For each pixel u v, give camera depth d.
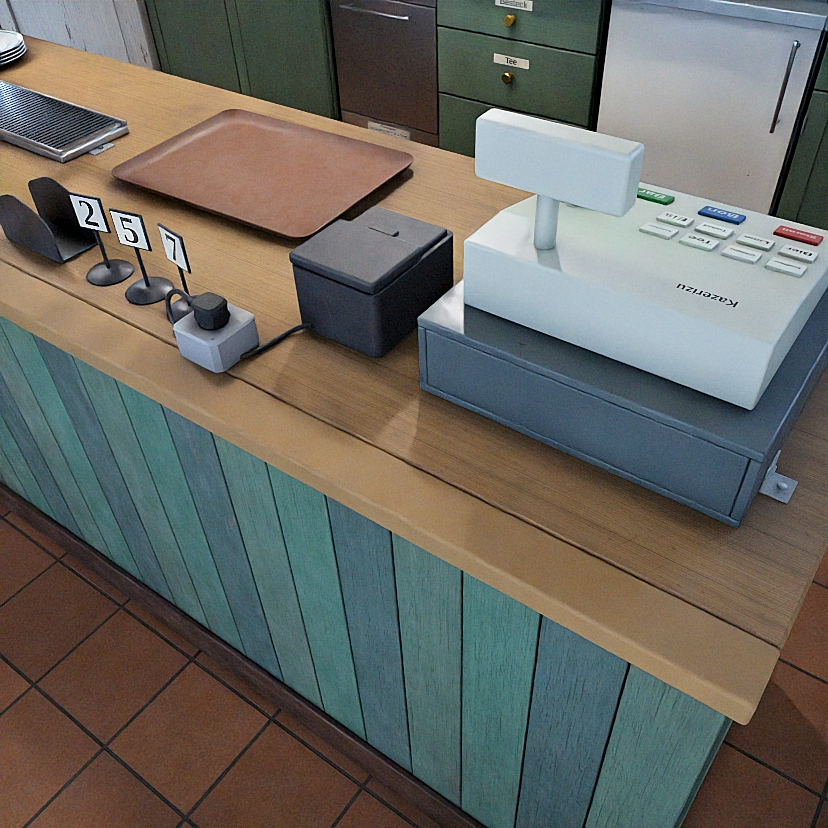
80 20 3.738
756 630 0.742
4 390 1.588
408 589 1.051
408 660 1.183
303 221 1.314
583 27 2.389
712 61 2.246
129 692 1.727
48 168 1.505
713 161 2.407
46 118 1.616
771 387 0.819
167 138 1.580
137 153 1.536
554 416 0.890
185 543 1.474
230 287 1.190
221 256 1.254
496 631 0.977
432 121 2.950
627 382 0.833
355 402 0.993
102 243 1.198
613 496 0.866
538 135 0.780
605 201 0.777
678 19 2.235
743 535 0.821
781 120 2.228
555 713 1.009
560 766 1.087
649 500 0.860
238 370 1.048
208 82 3.507
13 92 1.725
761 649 0.728
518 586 0.796
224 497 1.239
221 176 1.443
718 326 0.760
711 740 0.841
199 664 1.768
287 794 1.557
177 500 1.369
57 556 2.002
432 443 0.936
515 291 0.885
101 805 1.556
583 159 0.765
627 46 2.361
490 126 0.805
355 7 2.861
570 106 2.560
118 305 1.168
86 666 1.776
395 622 1.134
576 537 0.828
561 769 1.091
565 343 0.885
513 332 0.903
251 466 1.118
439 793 1.441
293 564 1.231
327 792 1.556
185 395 1.016
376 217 1.098
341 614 1.233
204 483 1.254
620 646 0.751
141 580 1.799
